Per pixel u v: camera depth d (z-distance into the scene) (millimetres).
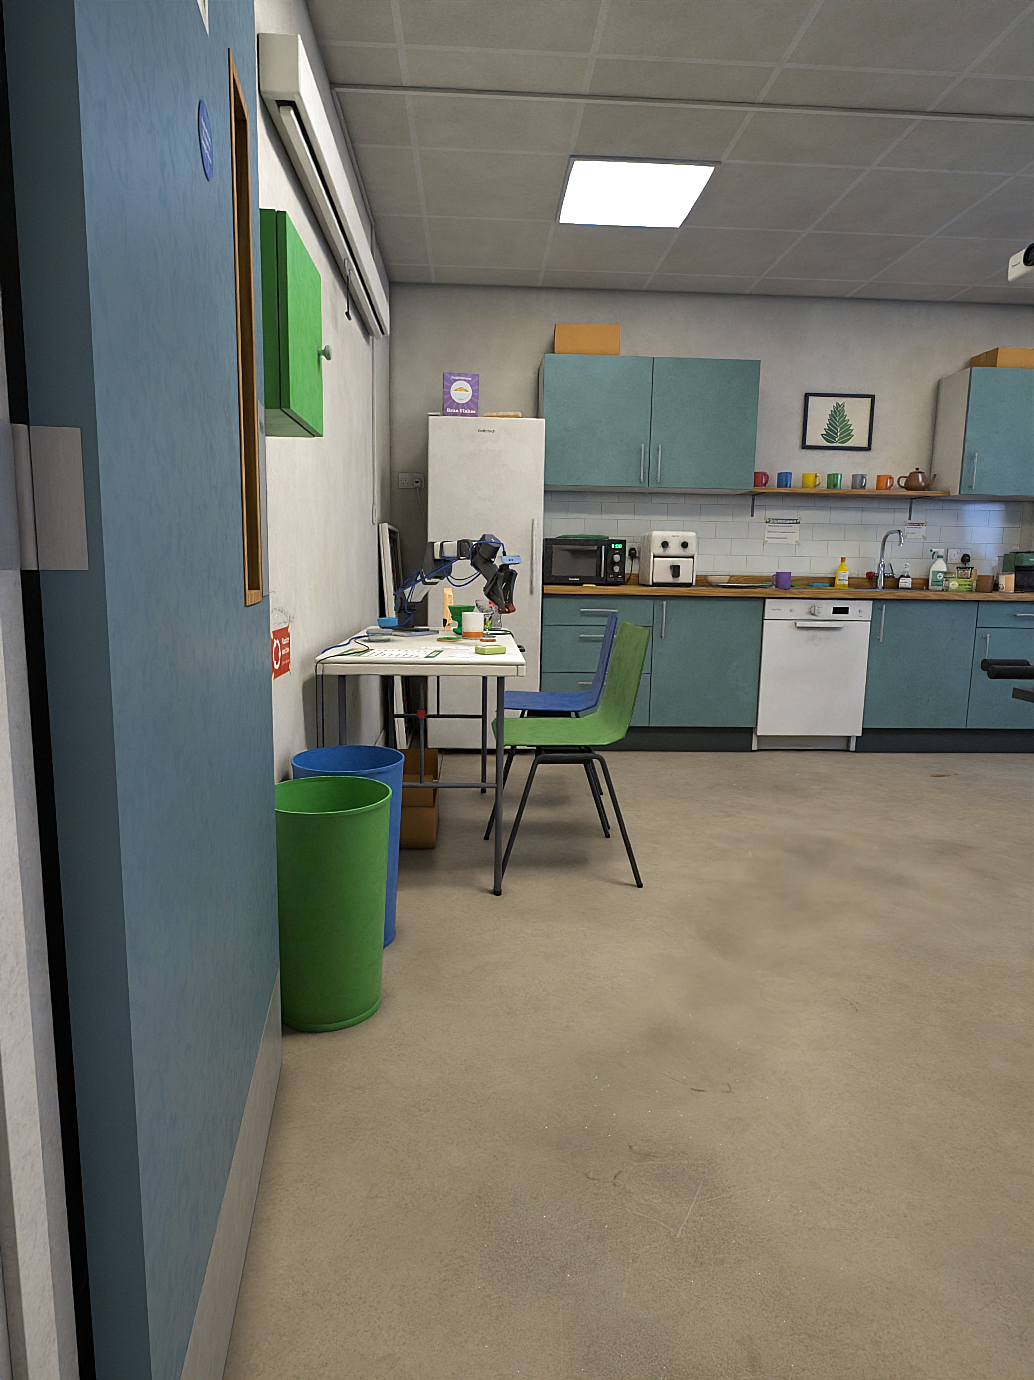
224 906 1009
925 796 3593
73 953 608
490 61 2497
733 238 3802
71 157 532
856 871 2677
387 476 4485
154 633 700
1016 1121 1462
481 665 2286
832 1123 1450
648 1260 1155
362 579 3516
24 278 537
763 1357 1015
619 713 2602
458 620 3047
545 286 4497
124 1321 658
